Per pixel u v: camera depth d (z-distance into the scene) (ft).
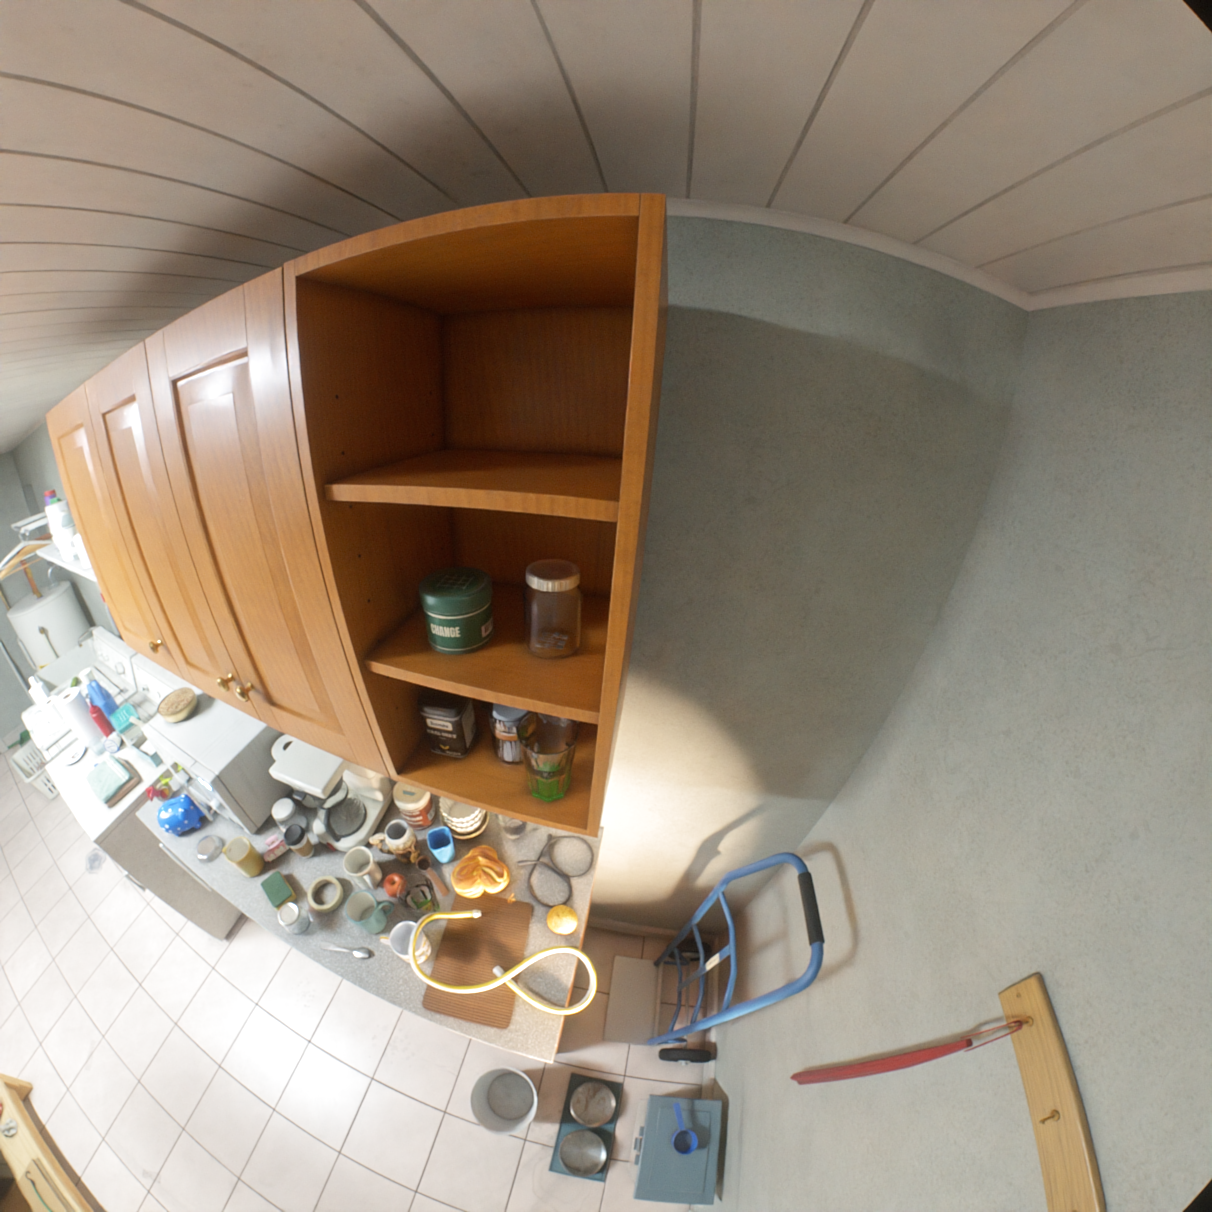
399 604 1.811
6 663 4.452
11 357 0.966
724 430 1.757
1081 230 0.431
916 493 1.628
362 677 1.585
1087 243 0.454
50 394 2.148
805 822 2.927
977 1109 0.489
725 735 2.631
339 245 0.779
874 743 2.364
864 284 1.259
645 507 1.363
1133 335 0.509
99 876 3.389
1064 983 0.502
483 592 1.617
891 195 0.810
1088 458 0.843
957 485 1.538
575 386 1.718
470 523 2.176
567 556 2.144
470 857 2.954
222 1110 1.658
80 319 1.122
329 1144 1.823
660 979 4.020
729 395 1.674
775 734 2.536
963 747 1.497
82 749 2.837
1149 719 0.544
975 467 1.465
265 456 1.162
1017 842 0.991
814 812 2.847
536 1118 2.563
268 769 3.031
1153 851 0.402
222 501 1.321
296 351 0.954
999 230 0.686
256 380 1.024
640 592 2.264
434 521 2.017
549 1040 1.849
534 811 1.816
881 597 1.928
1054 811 0.857
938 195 0.692
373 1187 1.540
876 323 1.328
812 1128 1.219
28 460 3.801
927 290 1.171
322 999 3.347
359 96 0.553
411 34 0.385
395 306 1.320
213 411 1.121
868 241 1.142
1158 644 0.547
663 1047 3.341
